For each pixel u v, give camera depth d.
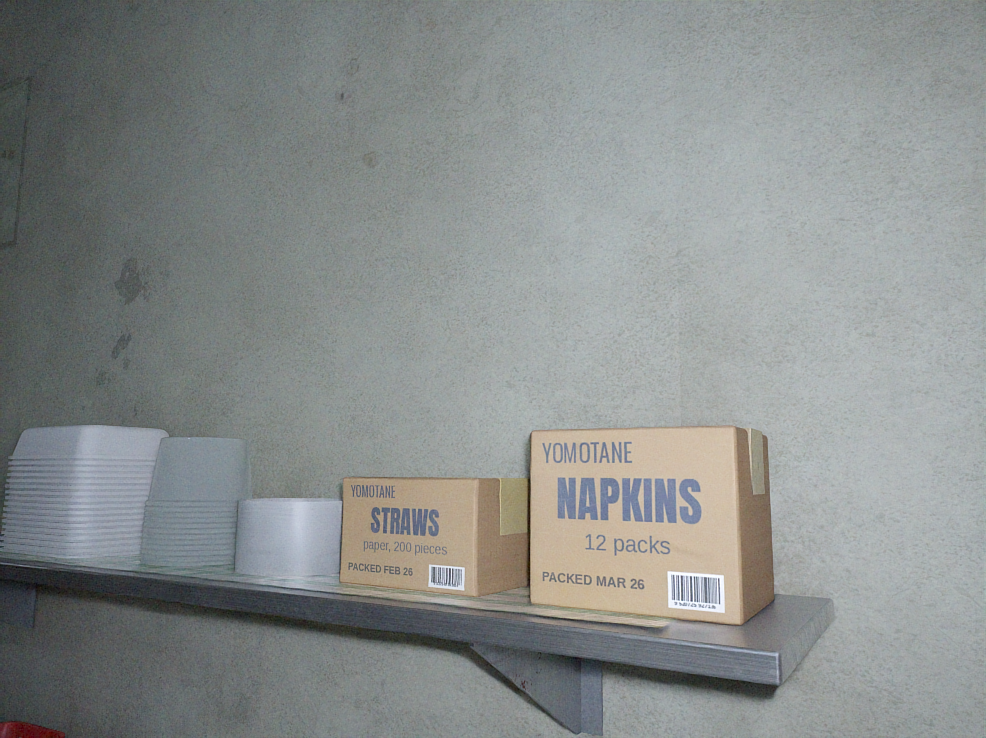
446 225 0.934
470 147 0.930
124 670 1.134
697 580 0.547
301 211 1.066
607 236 0.821
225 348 1.111
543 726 0.789
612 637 0.505
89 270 1.311
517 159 0.893
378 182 1.000
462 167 0.933
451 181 0.939
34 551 0.960
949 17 0.679
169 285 1.195
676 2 0.815
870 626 0.651
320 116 1.070
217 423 1.100
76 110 1.395
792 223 0.725
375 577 0.698
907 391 0.659
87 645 1.185
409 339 0.941
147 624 1.121
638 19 0.835
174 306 1.183
